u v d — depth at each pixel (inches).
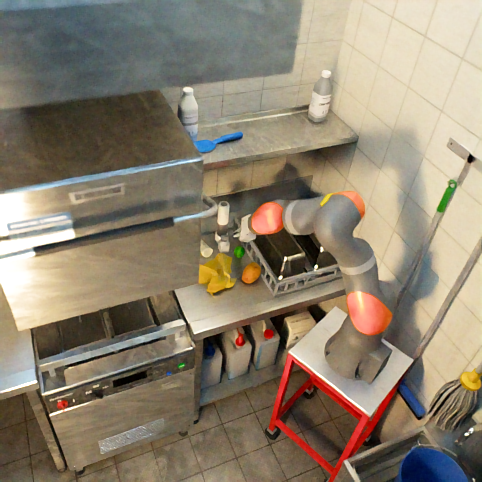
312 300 91.18
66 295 62.76
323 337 88.00
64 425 82.47
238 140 87.19
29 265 57.21
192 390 91.91
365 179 92.57
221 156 83.13
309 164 107.87
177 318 89.19
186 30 39.86
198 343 87.68
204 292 90.69
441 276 79.51
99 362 82.50
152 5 37.53
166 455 102.66
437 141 74.06
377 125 86.01
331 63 92.38
